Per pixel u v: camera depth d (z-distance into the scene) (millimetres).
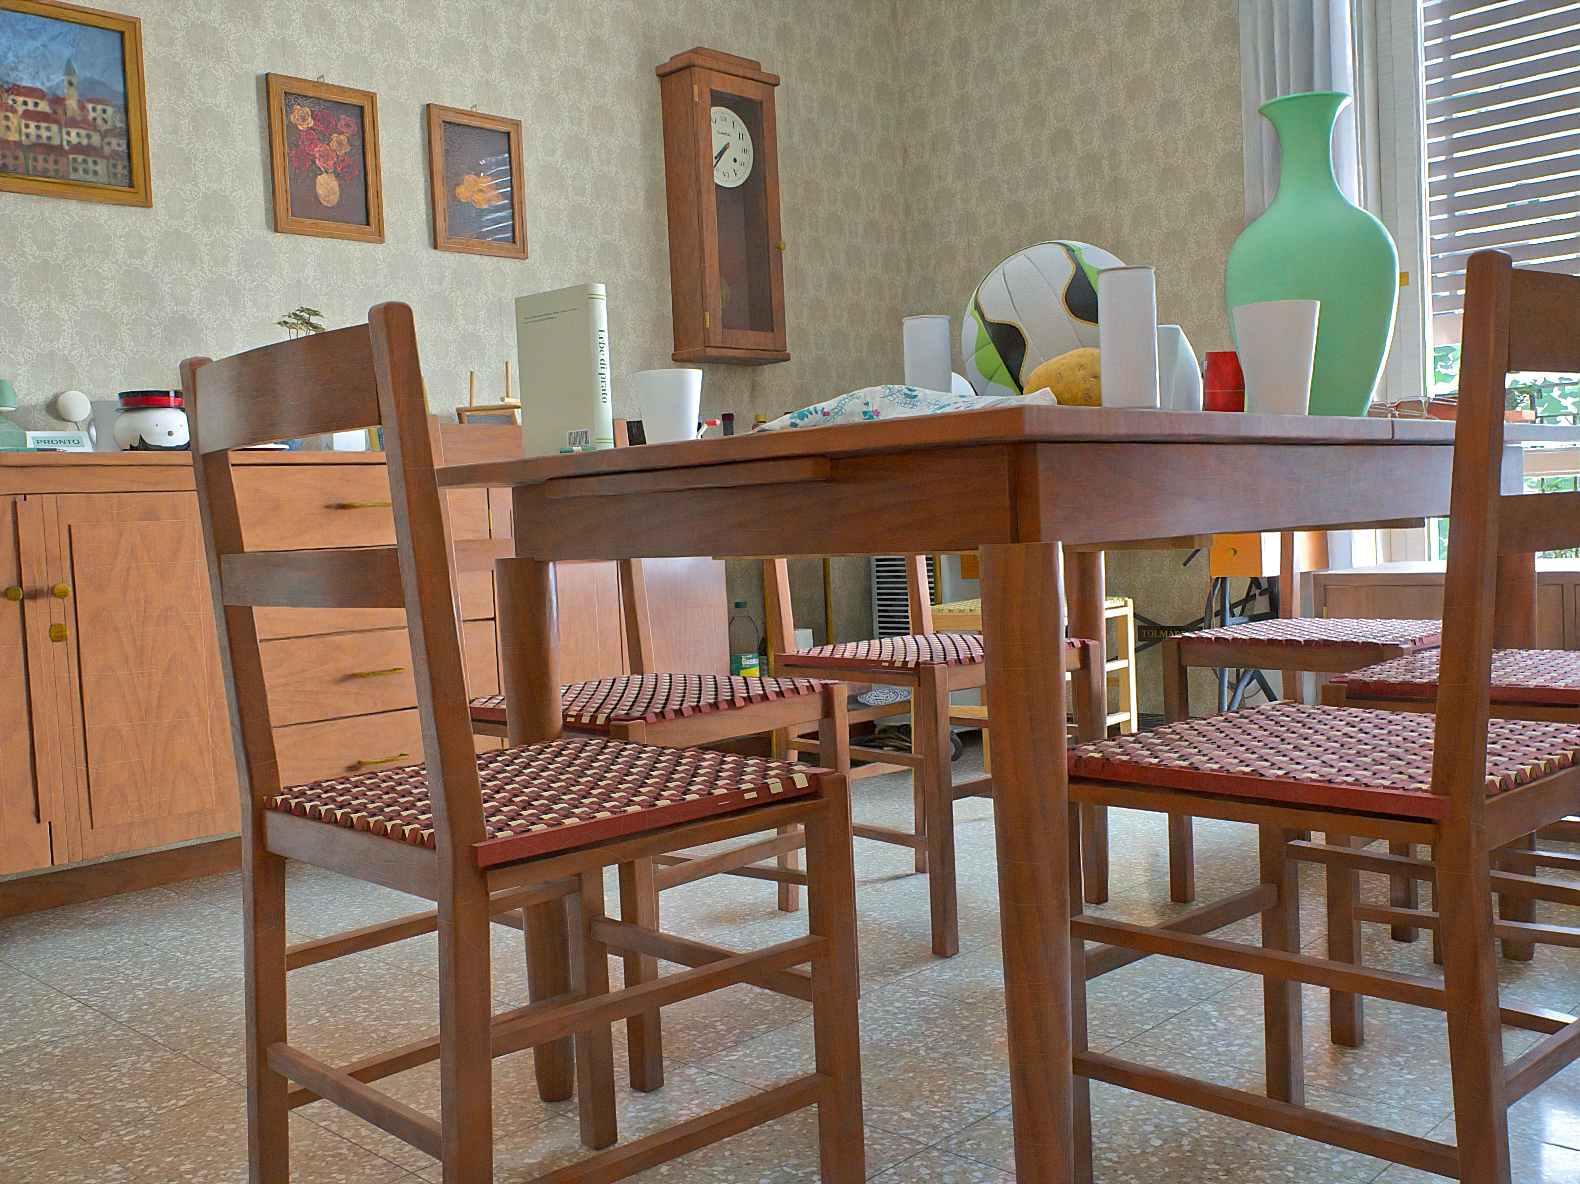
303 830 1289
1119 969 2191
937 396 1427
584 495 1549
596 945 1635
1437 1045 1830
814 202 4439
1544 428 1996
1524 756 1245
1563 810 1228
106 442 2826
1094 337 1542
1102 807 2550
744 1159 1599
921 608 2787
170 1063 1981
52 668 2444
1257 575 3508
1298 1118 1215
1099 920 1358
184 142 3073
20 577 2408
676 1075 1853
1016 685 1242
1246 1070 1780
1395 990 1150
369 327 1071
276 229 3207
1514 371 1080
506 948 2456
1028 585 1234
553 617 1759
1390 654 2237
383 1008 2172
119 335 2979
